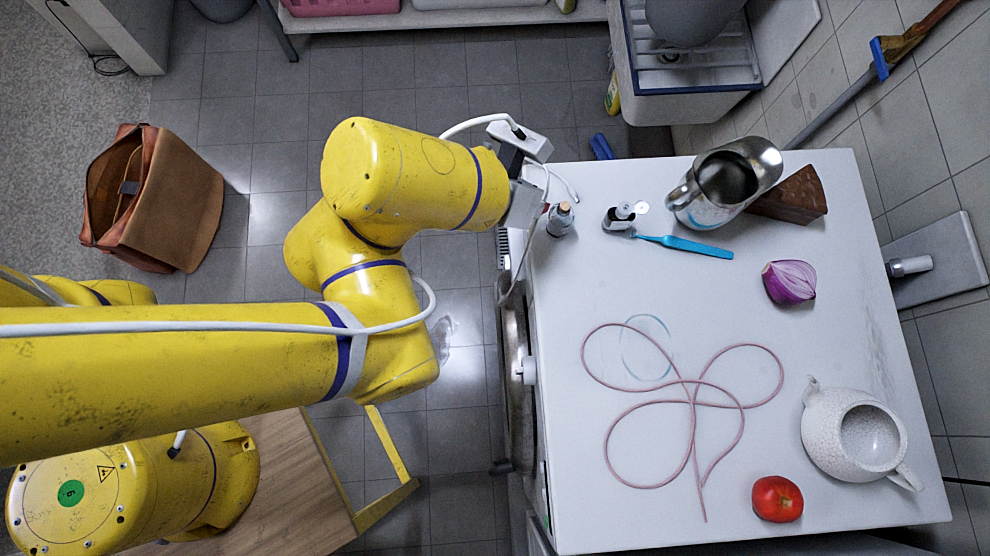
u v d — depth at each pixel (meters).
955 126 0.857
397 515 1.680
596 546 0.756
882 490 0.787
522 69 2.120
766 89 1.390
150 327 0.338
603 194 0.898
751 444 0.799
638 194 0.900
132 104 2.029
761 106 1.419
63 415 0.327
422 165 0.529
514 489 1.570
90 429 0.343
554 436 0.794
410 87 2.084
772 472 0.789
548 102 2.085
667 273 0.865
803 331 0.847
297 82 2.075
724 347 0.836
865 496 0.784
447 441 1.743
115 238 1.587
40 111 2.011
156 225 1.677
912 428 0.812
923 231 0.916
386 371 0.555
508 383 1.000
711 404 0.806
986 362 0.830
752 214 0.897
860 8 1.045
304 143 2.008
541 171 0.906
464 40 2.148
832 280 0.870
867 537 0.938
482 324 1.847
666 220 0.889
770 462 0.793
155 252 1.685
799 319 0.852
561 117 2.069
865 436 0.798
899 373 0.834
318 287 0.659
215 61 2.089
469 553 1.658
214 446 0.817
